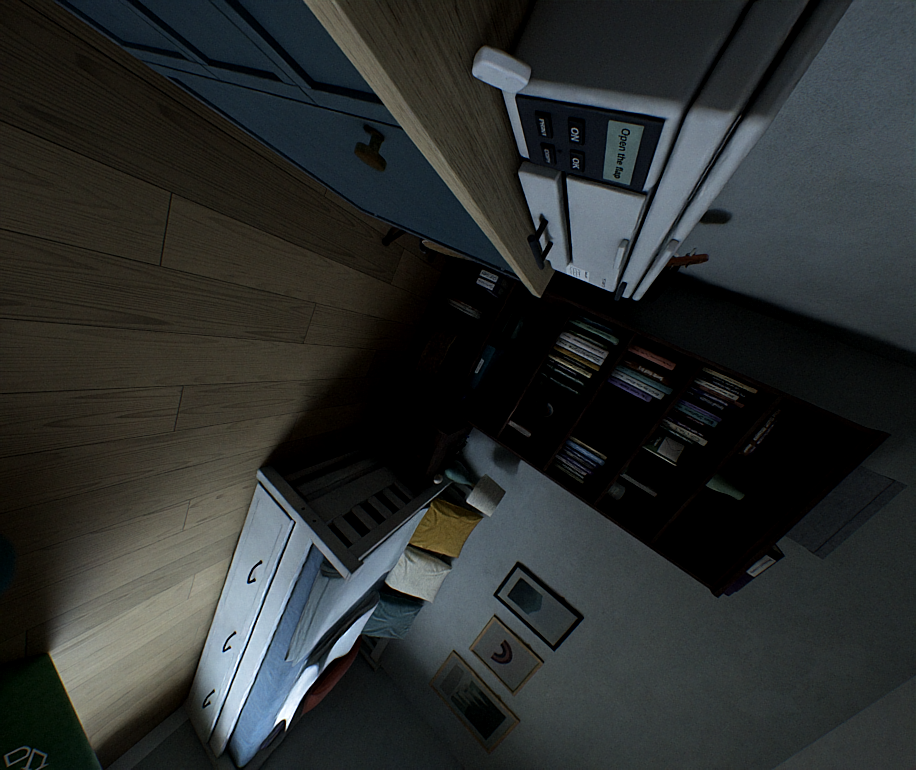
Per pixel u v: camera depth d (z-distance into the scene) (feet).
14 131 1.537
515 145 0.976
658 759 5.156
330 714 6.824
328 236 3.239
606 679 5.462
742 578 3.713
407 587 6.510
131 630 3.899
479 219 1.097
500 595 6.300
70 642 3.289
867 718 3.919
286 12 0.624
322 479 4.864
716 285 4.052
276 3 0.612
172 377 2.728
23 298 1.833
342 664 6.782
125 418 2.599
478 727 6.759
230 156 2.258
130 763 5.171
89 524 2.813
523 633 6.146
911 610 3.750
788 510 3.461
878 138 1.582
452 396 6.093
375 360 5.135
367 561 4.508
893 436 3.727
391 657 7.890
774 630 4.357
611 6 0.632
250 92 1.145
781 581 4.288
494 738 6.587
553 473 4.831
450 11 0.574
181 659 5.131
